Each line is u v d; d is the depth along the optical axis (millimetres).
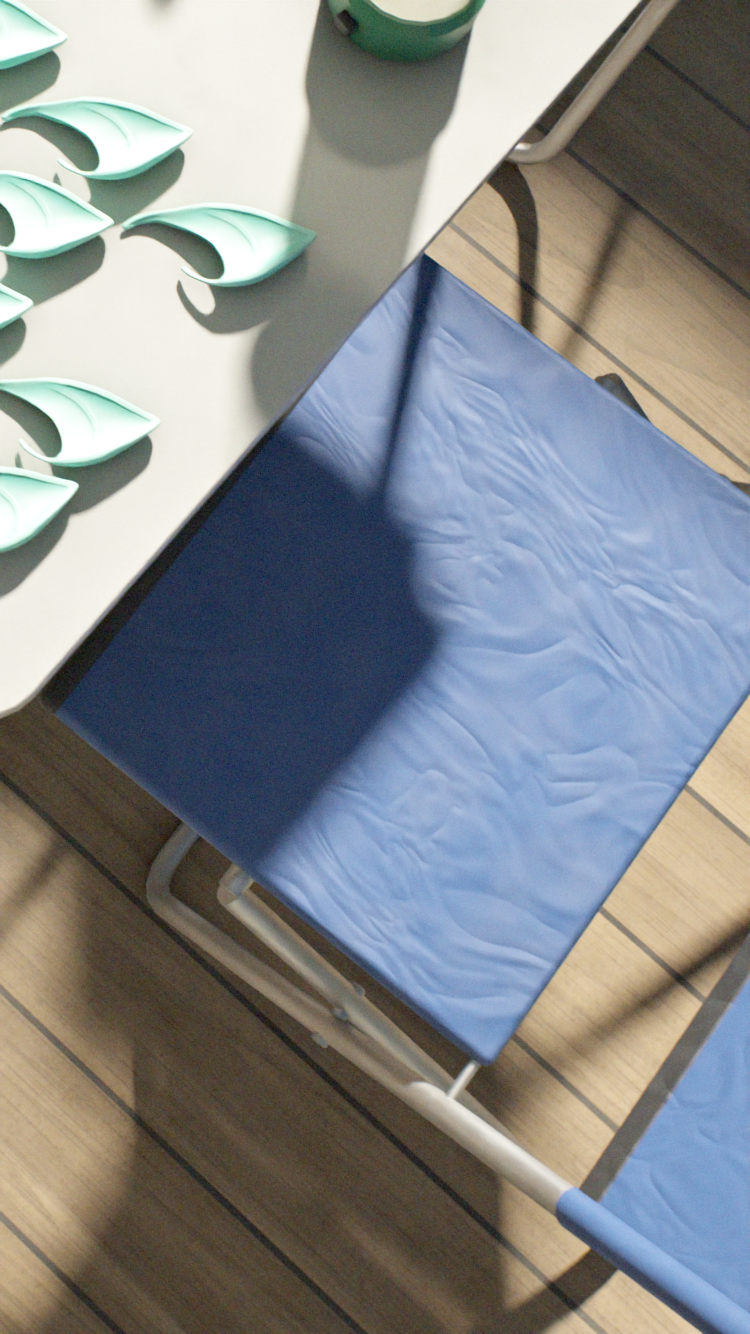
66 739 1747
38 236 1109
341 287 1121
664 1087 1147
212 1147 1668
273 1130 1673
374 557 1348
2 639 1068
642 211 1881
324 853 1299
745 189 1889
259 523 1351
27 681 1062
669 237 1876
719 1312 1019
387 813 1306
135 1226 1652
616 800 1313
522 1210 1663
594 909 1296
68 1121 1670
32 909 1711
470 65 1156
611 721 1325
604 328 1852
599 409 1377
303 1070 1685
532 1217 1662
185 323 1113
